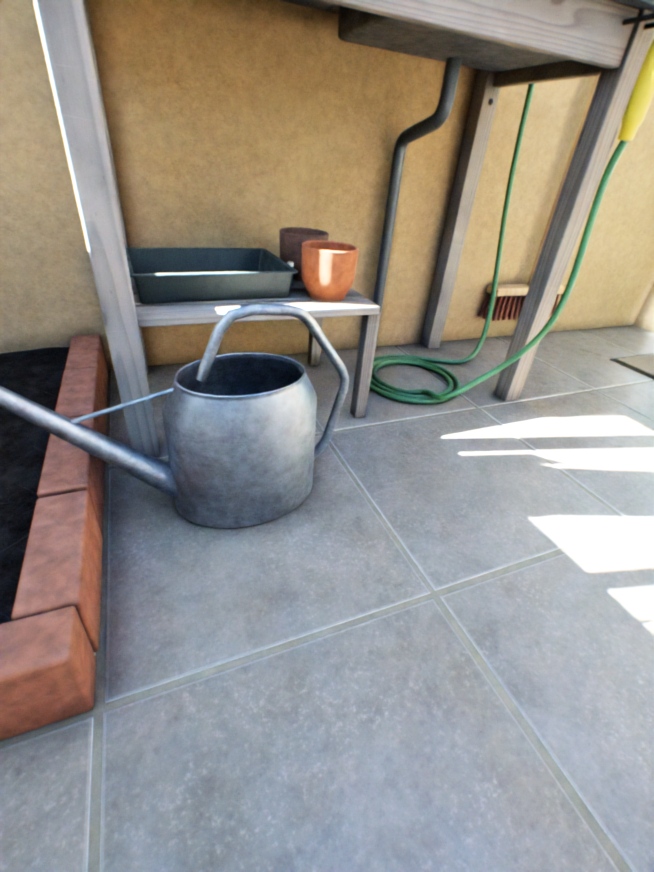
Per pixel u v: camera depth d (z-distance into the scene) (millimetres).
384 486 828
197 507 682
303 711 483
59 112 532
